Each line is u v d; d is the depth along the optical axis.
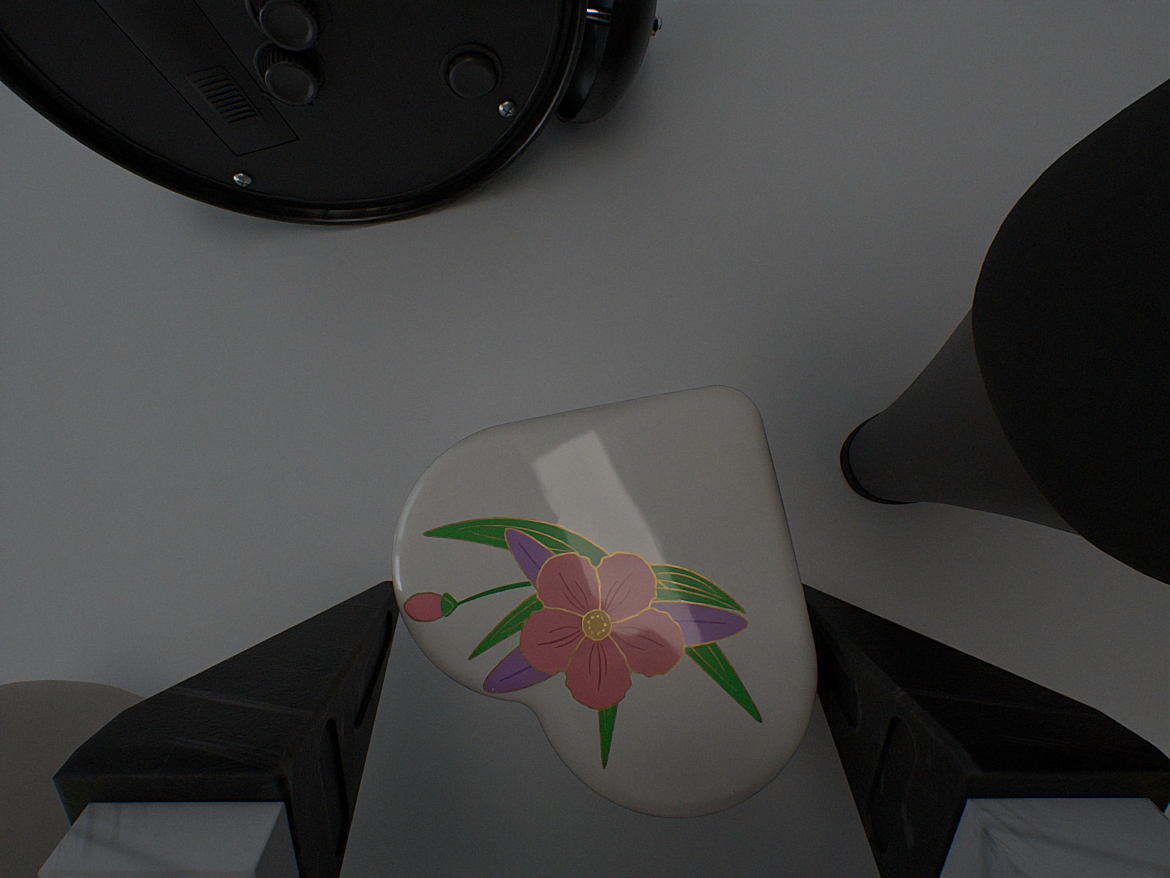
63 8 0.118
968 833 0.076
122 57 0.128
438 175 0.171
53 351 0.179
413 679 0.156
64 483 0.171
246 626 0.161
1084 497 0.061
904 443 0.116
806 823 0.145
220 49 0.130
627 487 0.117
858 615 0.119
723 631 0.112
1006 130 0.174
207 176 0.159
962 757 0.078
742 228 0.173
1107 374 0.054
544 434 0.121
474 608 0.116
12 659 0.163
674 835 0.146
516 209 0.178
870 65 0.180
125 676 0.160
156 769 0.073
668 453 0.118
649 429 0.119
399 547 0.121
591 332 0.170
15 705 0.120
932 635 0.151
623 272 0.173
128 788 0.073
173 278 0.181
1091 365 0.055
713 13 0.186
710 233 0.173
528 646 0.113
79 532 0.168
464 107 0.152
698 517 0.115
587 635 0.112
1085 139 0.066
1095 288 0.054
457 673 0.116
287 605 0.161
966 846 0.076
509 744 0.152
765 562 0.114
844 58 0.181
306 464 0.168
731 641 0.111
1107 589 0.150
